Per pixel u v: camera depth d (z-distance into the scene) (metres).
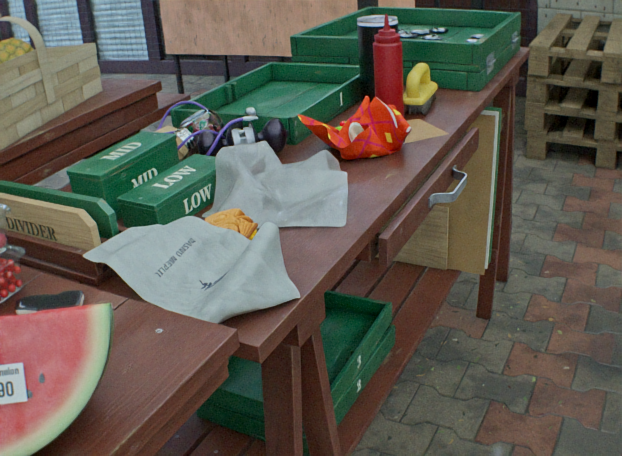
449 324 1.996
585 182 2.866
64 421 0.439
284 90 1.494
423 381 1.769
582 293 2.077
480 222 1.698
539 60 2.909
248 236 0.795
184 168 0.977
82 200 0.809
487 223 1.689
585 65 3.102
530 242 2.412
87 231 0.777
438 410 1.661
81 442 0.486
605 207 2.624
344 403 1.291
